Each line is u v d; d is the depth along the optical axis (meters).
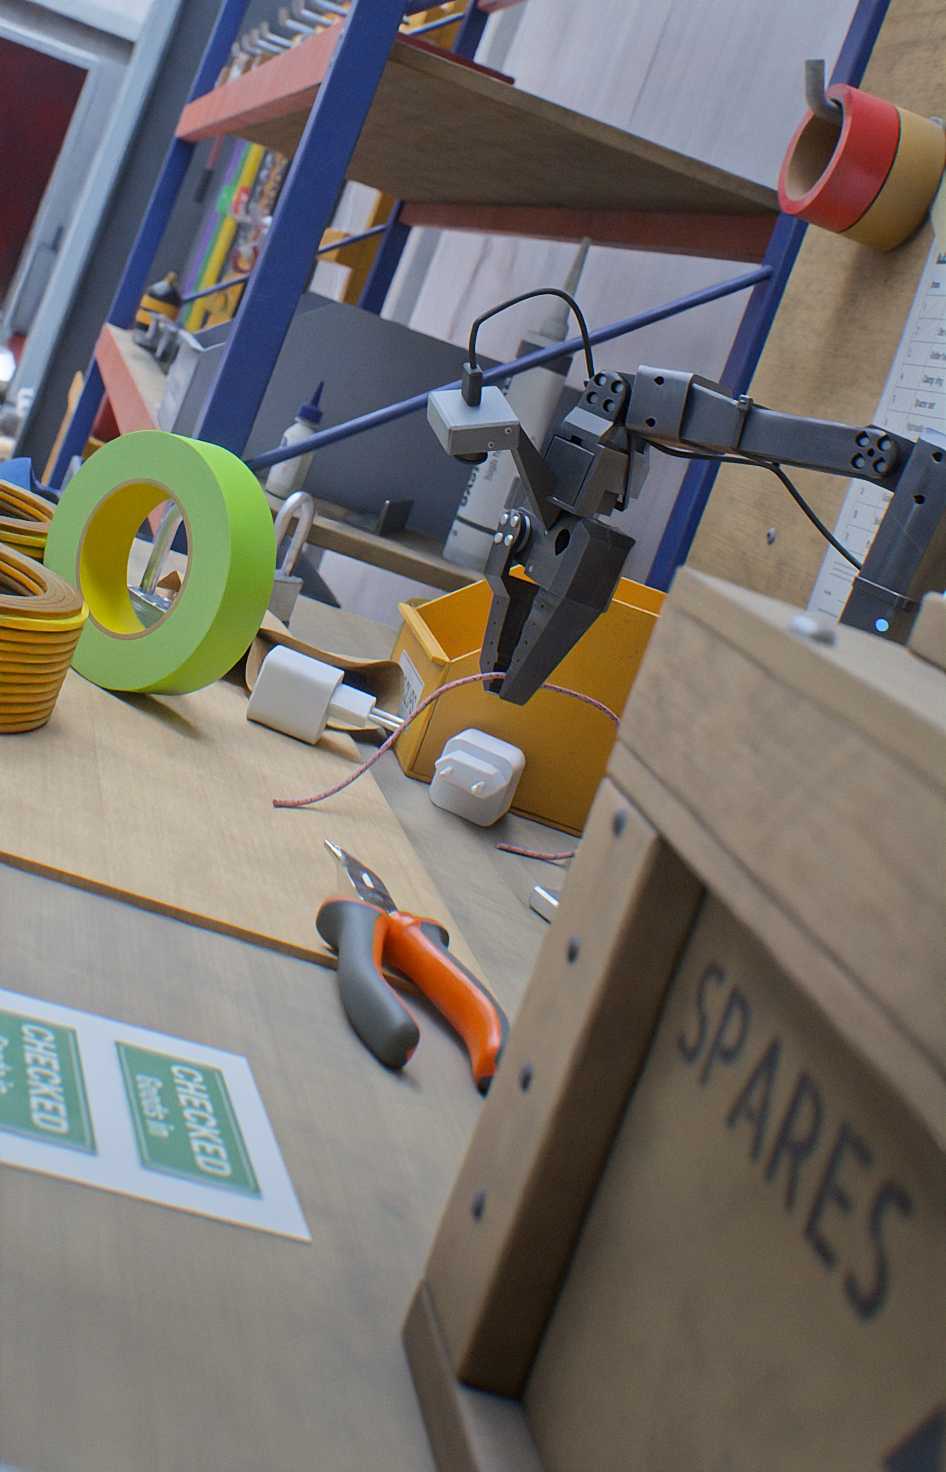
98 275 5.536
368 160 2.701
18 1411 0.380
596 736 1.038
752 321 1.583
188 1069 0.562
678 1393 0.355
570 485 0.914
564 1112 0.418
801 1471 0.309
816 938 0.333
